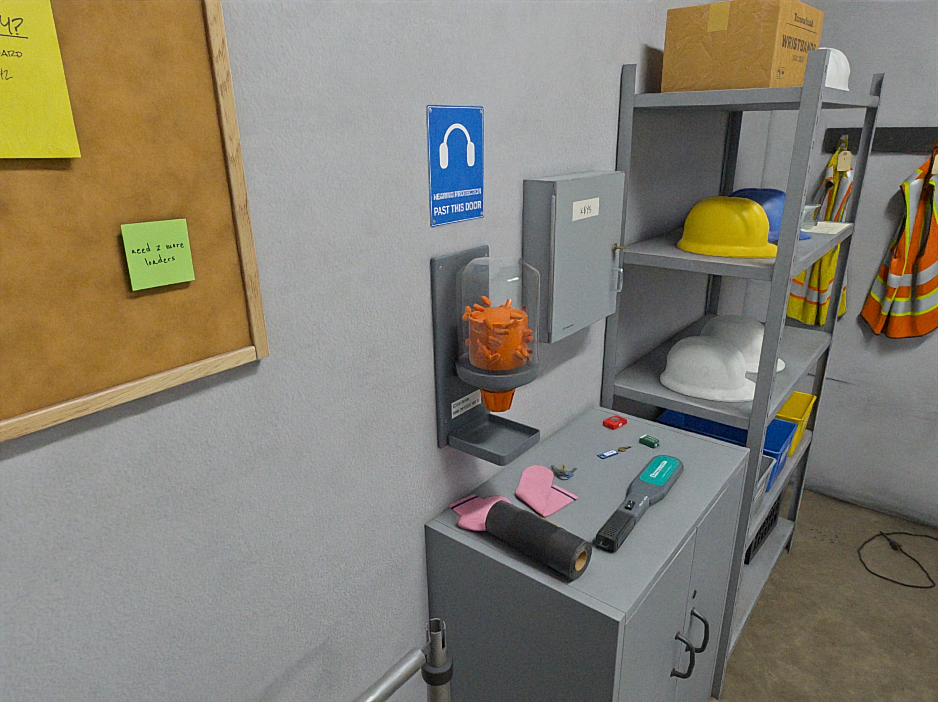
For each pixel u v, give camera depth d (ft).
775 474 6.569
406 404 3.877
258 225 2.814
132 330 2.429
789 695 6.348
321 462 3.417
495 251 4.277
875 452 9.114
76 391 2.315
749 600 6.988
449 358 4.058
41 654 2.458
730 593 5.869
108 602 2.629
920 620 7.275
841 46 8.008
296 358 3.136
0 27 1.901
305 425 3.273
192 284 2.581
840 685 6.451
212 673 3.134
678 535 4.124
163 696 2.937
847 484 9.487
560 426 5.609
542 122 4.397
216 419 2.852
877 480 9.204
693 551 4.399
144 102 2.292
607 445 5.299
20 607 2.361
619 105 5.228
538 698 4.043
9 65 1.935
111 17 2.153
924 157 7.799
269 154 2.784
